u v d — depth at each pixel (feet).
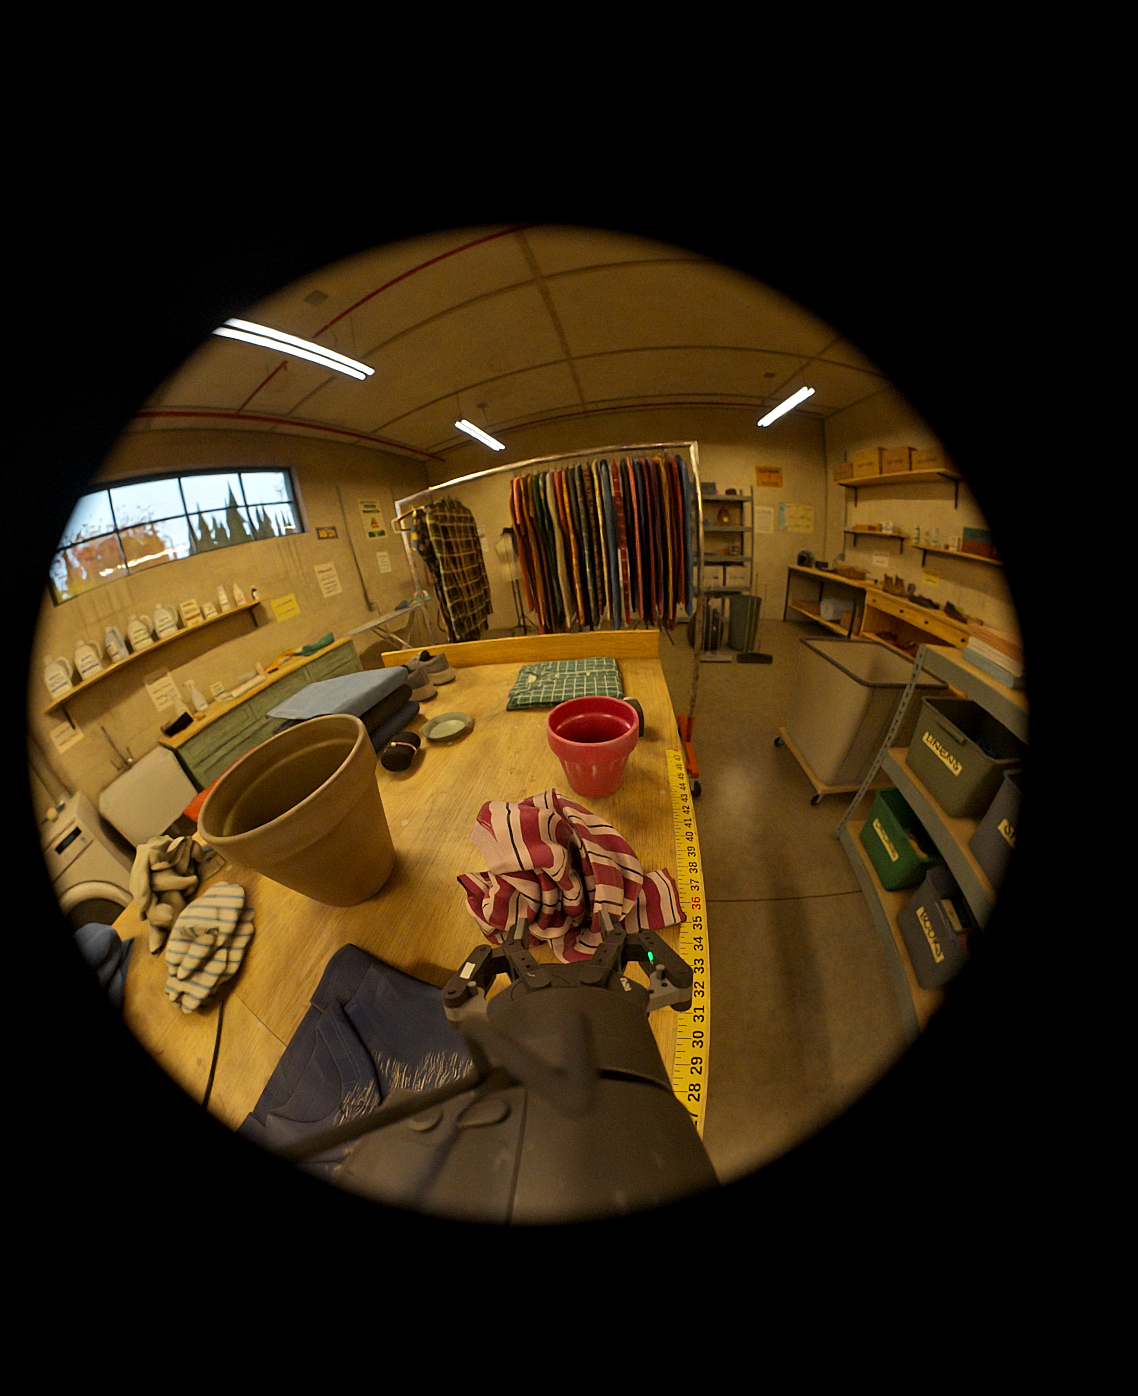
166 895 1.010
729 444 9.184
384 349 4.024
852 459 6.145
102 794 2.826
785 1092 1.191
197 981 0.677
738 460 9.462
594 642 3.168
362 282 1.854
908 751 2.165
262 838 0.715
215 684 5.492
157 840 1.152
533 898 0.794
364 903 1.198
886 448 4.271
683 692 8.031
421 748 2.285
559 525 3.543
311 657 6.867
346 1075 0.538
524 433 11.370
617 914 0.828
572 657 3.330
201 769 4.242
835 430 6.281
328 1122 0.390
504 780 1.827
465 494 13.752
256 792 1.165
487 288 2.747
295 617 8.017
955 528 2.966
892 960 1.585
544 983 0.411
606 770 1.416
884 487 5.171
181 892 1.130
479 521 14.447
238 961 0.841
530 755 1.997
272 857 0.754
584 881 0.922
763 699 7.034
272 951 0.955
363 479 9.626
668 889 0.988
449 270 2.105
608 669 2.735
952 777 1.455
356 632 8.686
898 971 1.430
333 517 8.730
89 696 2.718
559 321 4.027
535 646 3.377
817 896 2.826
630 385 7.393
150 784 3.242
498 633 16.739
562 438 11.162
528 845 0.804
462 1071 0.580
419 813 1.684
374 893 1.225
